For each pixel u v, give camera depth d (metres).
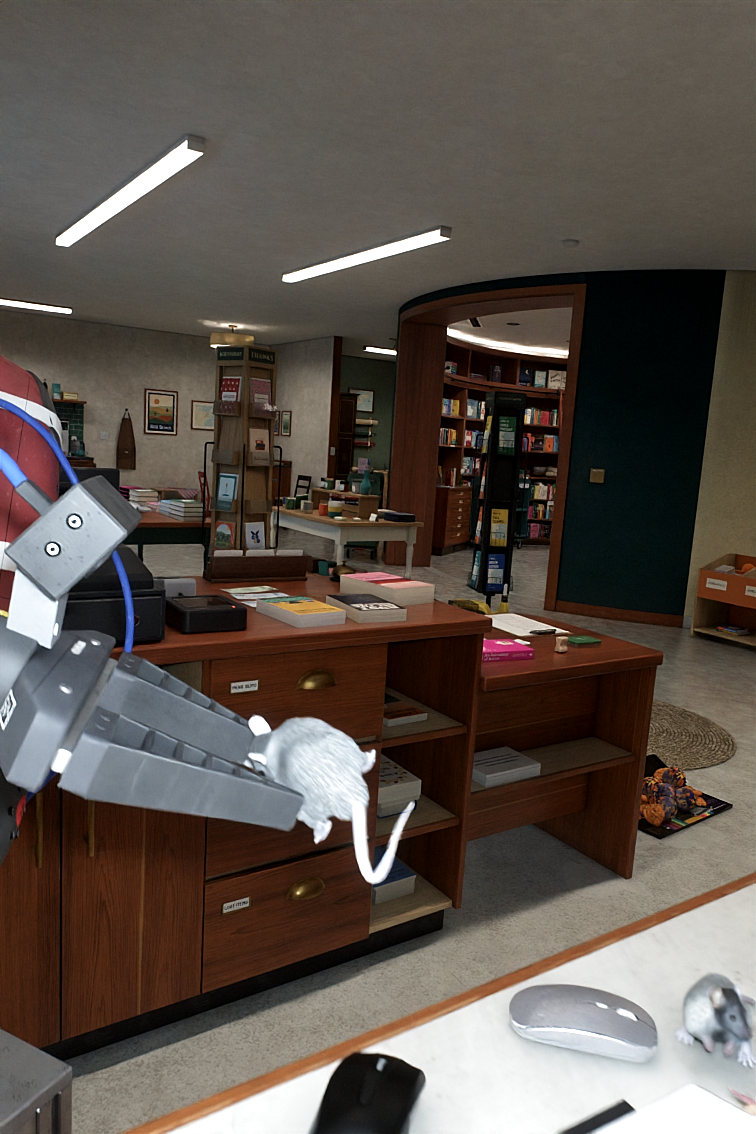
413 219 5.492
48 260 7.660
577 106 3.558
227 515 4.085
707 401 6.501
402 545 9.222
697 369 6.485
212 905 1.807
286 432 13.119
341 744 0.429
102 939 1.676
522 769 2.345
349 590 2.304
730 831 3.050
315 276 7.612
